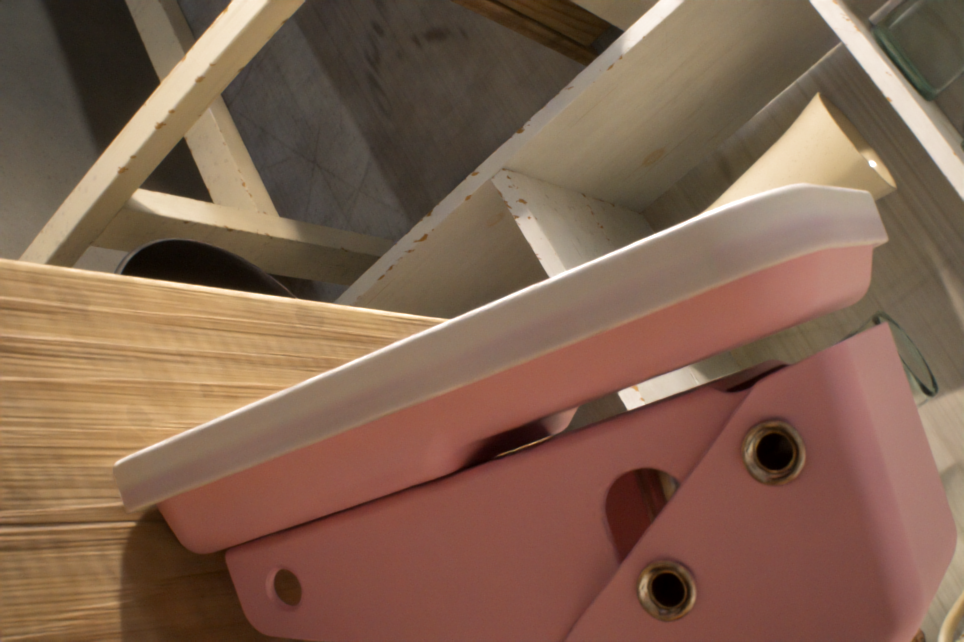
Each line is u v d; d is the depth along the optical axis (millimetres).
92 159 1654
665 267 119
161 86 1169
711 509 128
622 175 1377
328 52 1828
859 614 120
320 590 155
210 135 1509
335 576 154
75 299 183
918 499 130
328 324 232
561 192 1318
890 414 131
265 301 221
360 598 153
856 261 139
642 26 1156
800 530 124
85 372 175
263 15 1106
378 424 141
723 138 1417
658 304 119
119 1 1978
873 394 126
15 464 154
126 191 1225
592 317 123
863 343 130
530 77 1616
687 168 1440
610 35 1550
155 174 1748
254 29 1116
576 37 1456
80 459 163
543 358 130
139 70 1891
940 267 1287
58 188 1558
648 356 126
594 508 136
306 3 1865
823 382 122
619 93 1222
